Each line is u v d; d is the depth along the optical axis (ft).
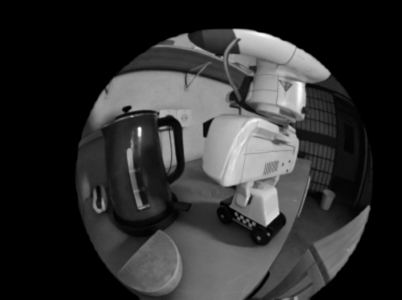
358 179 9.432
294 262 2.968
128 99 1.078
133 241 0.575
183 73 1.569
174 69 1.403
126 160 0.538
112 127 0.462
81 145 0.589
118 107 1.001
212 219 0.877
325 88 3.994
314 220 4.769
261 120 0.387
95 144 0.872
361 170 10.501
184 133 2.036
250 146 0.456
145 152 0.617
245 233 0.751
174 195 1.020
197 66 1.433
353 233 0.408
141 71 0.979
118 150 0.505
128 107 0.554
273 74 0.395
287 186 1.361
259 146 0.491
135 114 0.511
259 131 0.422
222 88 2.371
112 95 0.807
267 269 0.487
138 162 0.588
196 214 0.921
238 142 0.377
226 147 0.393
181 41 1.056
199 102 2.066
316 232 4.025
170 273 0.374
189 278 0.436
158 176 0.724
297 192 1.225
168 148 1.879
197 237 0.710
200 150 2.411
